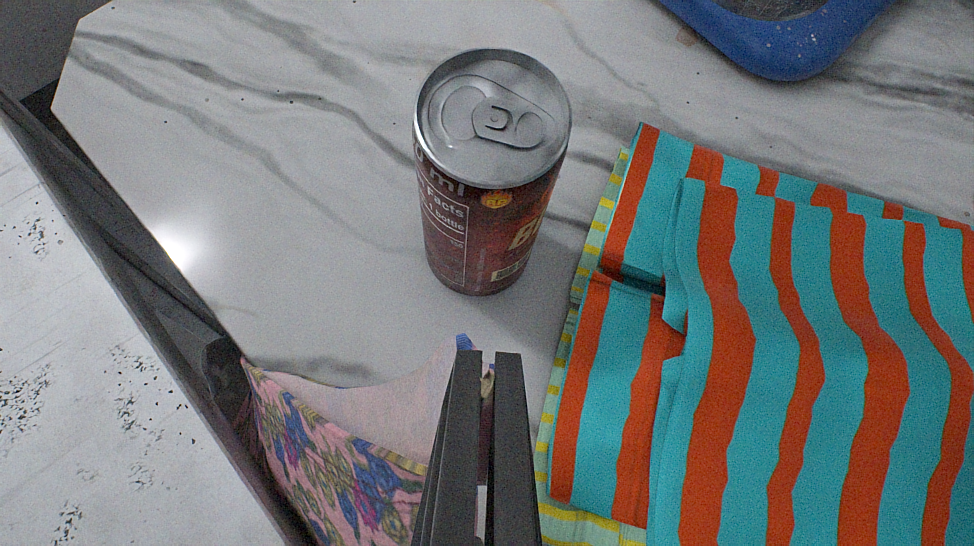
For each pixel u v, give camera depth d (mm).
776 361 282
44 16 1130
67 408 270
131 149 342
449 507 79
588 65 376
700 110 371
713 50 385
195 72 359
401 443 160
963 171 369
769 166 362
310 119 354
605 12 389
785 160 364
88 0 1164
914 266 328
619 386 297
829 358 284
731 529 281
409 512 163
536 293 330
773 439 287
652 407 295
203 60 362
